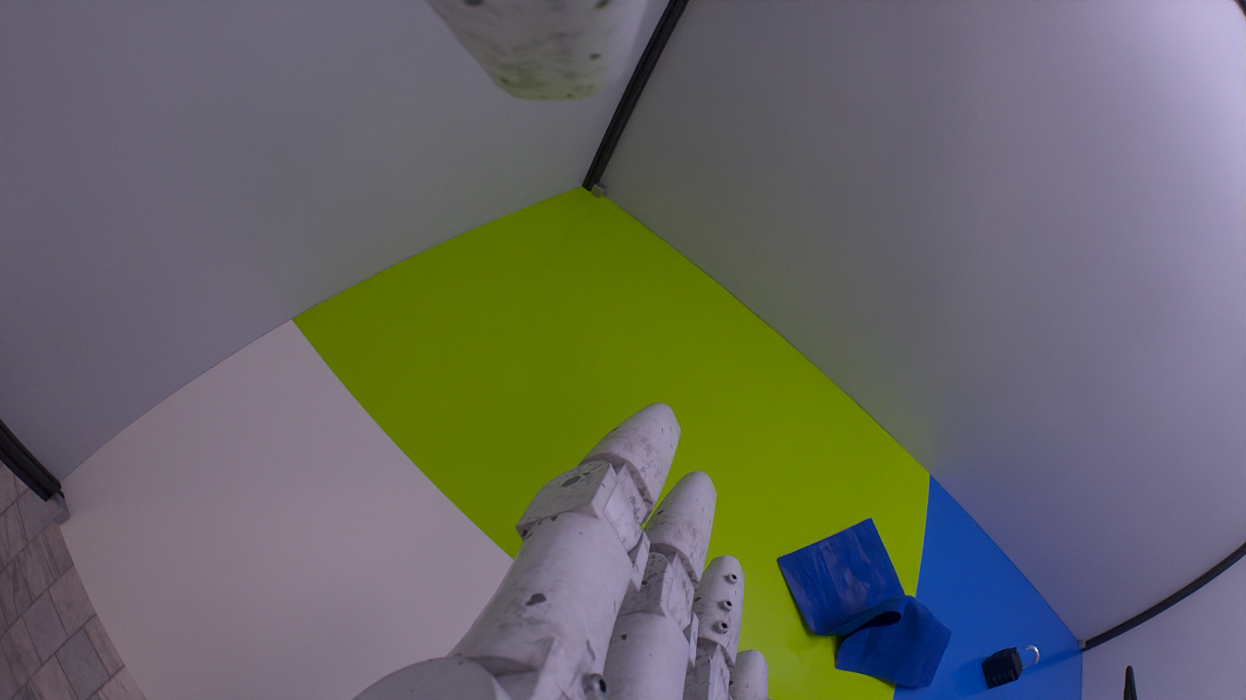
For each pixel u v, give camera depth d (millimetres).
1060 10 288
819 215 638
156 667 186
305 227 368
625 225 782
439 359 480
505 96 476
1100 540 544
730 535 491
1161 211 314
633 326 633
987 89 413
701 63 609
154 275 241
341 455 374
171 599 226
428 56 346
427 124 413
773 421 632
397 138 393
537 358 535
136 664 175
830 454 641
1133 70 257
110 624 178
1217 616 269
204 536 271
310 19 226
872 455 683
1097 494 527
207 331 326
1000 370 576
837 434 676
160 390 300
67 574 507
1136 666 428
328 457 367
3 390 125
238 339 370
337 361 426
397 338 473
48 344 162
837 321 703
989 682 475
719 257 762
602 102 651
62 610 446
